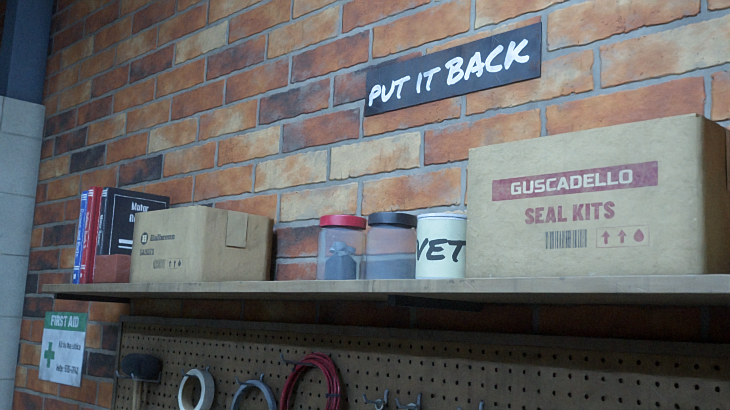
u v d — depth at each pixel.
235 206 1.813
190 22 2.087
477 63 1.338
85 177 2.430
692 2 1.078
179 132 2.048
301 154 1.661
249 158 1.799
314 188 1.614
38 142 2.725
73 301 2.368
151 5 2.268
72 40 2.660
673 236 0.821
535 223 0.942
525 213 0.954
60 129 2.627
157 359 1.881
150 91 2.198
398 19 1.502
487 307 1.256
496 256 0.977
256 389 1.617
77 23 2.649
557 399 1.113
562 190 0.922
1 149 2.637
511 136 1.269
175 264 1.548
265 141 1.763
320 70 1.654
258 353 1.630
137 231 1.669
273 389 1.577
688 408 0.979
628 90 1.129
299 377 1.525
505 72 1.292
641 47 1.124
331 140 1.596
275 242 1.684
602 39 1.172
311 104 1.660
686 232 0.812
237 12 1.924
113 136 2.328
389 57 1.505
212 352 1.751
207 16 2.027
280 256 1.664
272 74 1.779
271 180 1.726
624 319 1.085
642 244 0.844
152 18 2.252
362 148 1.525
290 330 1.558
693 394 0.977
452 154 1.355
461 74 1.361
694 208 0.810
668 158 0.837
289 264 1.638
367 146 1.515
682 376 0.990
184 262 1.526
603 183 0.886
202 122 1.971
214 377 1.732
